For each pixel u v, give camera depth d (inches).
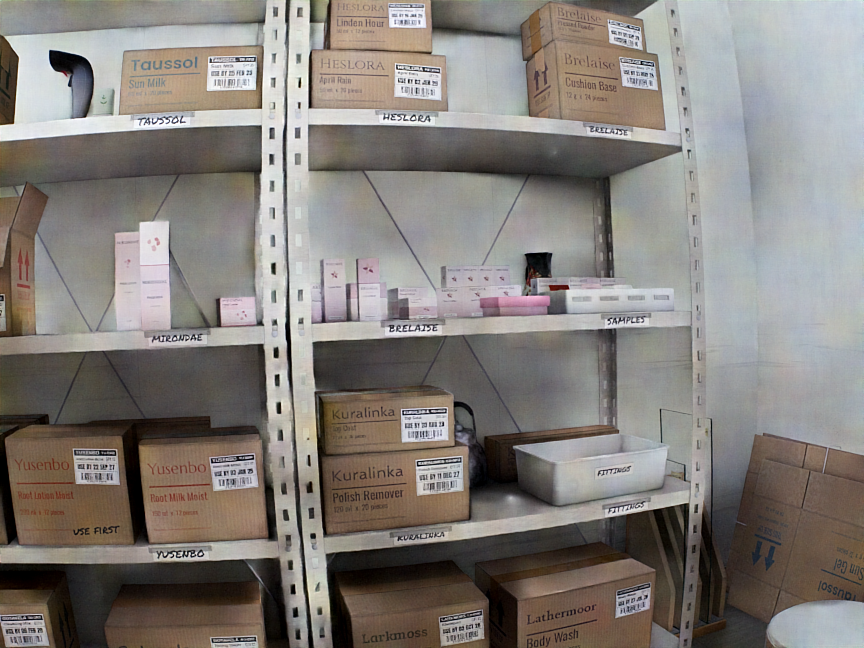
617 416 77.21
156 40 64.25
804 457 73.22
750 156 83.44
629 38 60.23
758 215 83.19
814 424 74.84
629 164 69.19
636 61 59.37
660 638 64.96
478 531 55.99
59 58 47.21
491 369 75.08
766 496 77.22
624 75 59.07
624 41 60.06
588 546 70.39
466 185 73.72
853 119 65.28
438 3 64.95
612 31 59.64
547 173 74.36
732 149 83.24
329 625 52.79
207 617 52.22
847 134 66.48
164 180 65.32
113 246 64.17
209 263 66.91
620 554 66.94
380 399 54.14
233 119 49.78
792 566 69.97
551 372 76.97
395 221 71.43
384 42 53.25
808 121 72.21
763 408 84.13
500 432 75.58
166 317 50.41
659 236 80.31
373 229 71.23
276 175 50.75
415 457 55.03
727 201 83.08
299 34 68.33
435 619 55.88
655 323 59.82
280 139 50.71
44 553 46.58
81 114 48.61
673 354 81.28
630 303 60.25
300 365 51.71
